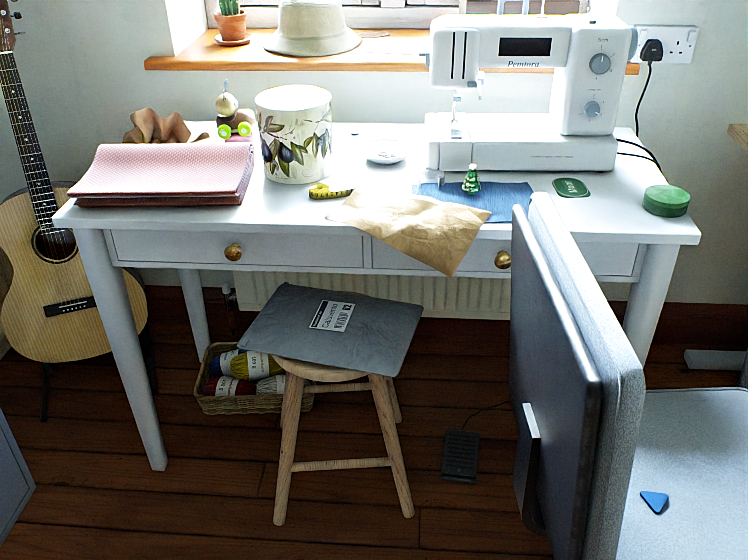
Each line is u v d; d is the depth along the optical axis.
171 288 2.130
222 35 1.790
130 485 1.654
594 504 0.785
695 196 1.821
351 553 1.489
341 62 1.653
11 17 1.691
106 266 1.333
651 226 1.192
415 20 1.908
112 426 1.822
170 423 1.831
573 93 1.305
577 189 1.315
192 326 1.960
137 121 1.459
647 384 1.932
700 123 1.707
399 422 1.820
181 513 1.583
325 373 1.329
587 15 1.288
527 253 0.916
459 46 1.274
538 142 1.343
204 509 1.592
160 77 1.751
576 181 1.346
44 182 1.673
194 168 1.332
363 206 1.264
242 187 1.302
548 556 1.482
